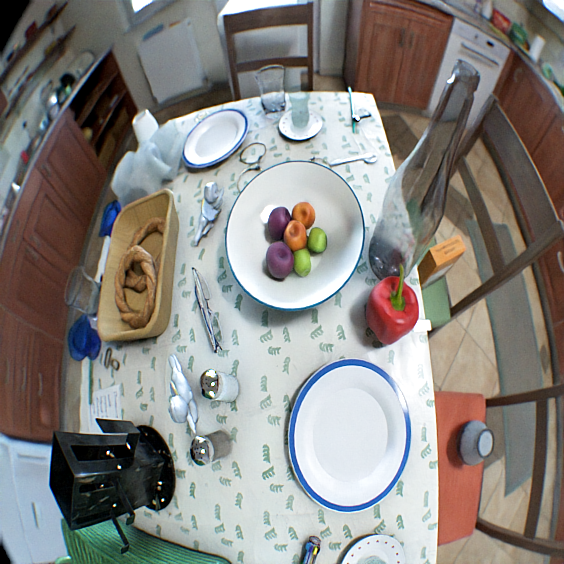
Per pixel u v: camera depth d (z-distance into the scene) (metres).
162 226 0.411
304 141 0.515
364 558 0.272
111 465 0.186
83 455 0.174
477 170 1.540
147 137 0.511
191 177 0.488
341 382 0.346
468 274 1.256
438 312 0.700
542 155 0.977
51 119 0.671
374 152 0.508
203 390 0.272
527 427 0.961
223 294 0.402
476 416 0.601
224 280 0.410
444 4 0.839
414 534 0.283
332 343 0.379
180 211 0.459
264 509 0.300
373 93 1.515
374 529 0.291
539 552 0.220
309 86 0.855
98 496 0.149
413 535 0.283
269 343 0.378
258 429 0.338
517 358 1.093
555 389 0.353
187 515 0.286
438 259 0.561
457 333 1.151
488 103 0.439
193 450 0.248
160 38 1.128
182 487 0.301
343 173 0.484
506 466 0.908
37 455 0.469
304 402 0.334
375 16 1.013
